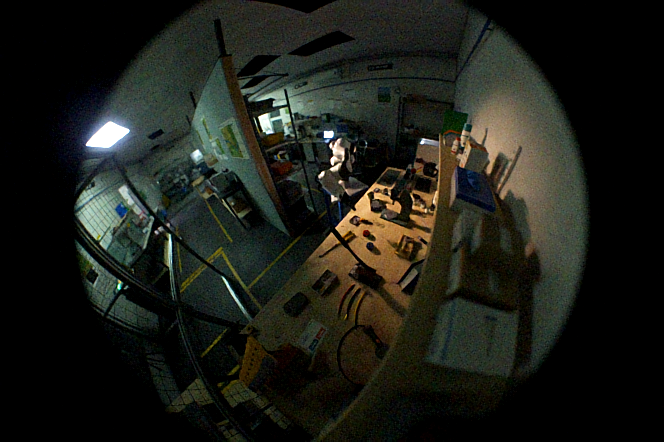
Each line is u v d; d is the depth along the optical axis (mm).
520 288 135
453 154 614
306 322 608
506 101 229
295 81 3323
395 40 1166
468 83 736
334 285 743
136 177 2531
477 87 526
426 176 1468
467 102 838
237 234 2442
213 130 1548
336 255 887
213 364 853
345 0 403
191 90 1361
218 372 794
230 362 917
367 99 2769
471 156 364
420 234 905
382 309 611
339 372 421
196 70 887
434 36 768
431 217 1002
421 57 1473
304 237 2197
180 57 453
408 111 2446
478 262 156
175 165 5310
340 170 785
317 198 2934
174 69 564
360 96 2802
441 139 859
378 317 585
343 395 338
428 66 1537
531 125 129
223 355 963
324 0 394
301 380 399
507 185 282
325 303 674
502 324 82
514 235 129
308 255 1943
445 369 100
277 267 1847
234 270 1856
